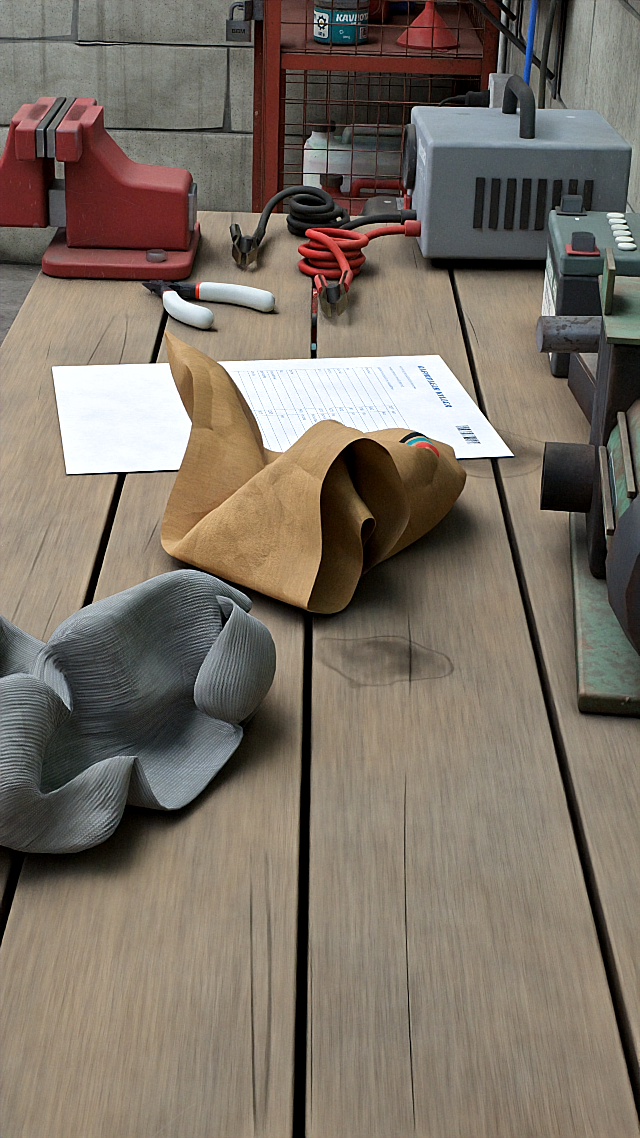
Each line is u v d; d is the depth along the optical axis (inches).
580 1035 26.07
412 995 26.78
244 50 171.67
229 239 65.58
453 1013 26.43
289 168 176.57
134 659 32.09
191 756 32.46
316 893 29.04
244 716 32.44
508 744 33.50
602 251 51.36
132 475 44.84
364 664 36.18
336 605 38.35
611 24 89.04
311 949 27.72
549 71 106.92
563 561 40.96
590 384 48.94
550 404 50.50
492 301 59.45
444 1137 24.10
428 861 29.96
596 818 31.29
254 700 32.55
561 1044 25.88
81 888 28.97
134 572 39.75
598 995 26.91
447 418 49.08
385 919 28.47
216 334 55.37
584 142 61.21
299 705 34.59
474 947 27.88
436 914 28.63
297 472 37.40
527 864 29.97
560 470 39.61
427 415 49.25
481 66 138.18
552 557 41.14
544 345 46.76
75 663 31.84
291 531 37.67
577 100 99.69
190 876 29.36
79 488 43.96
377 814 31.21
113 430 47.47
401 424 48.55
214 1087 24.84
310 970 27.26
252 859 29.85
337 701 34.78
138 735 32.48
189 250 61.91
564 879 29.61
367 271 62.29
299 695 34.95
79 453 45.92
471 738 33.66
